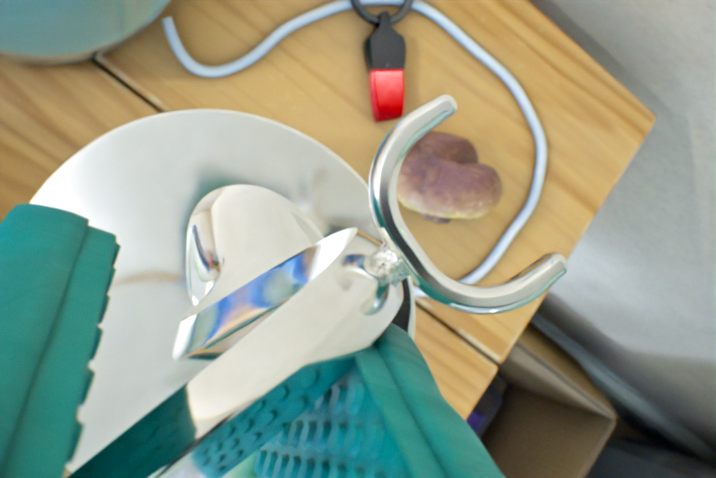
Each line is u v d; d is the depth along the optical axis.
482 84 0.464
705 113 0.516
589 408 1.073
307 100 0.436
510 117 0.469
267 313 0.138
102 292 0.079
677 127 0.549
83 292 0.077
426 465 0.071
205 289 0.183
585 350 1.195
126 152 0.189
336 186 0.191
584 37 0.524
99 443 0.193
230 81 0.425
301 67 0.436
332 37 0.440
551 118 0.476
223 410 0.081
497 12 0.466
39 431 0.053
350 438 0.081
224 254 0.184
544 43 0.474
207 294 0.177
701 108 0.514
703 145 0.549
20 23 0.327
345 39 0.442
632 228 0.731
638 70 0.519
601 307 0.979
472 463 0.073
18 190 0.398
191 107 0.420
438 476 0.070
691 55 0.476
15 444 0.051
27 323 0.065
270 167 0.190
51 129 0.402
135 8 0.346
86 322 0.071
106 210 0.190
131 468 0.080
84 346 0.067
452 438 0.077
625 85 0.543
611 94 0.486
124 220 0.190
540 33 0.474
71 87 0.404
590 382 1.104
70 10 0.323
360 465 0.079
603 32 0.507
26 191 0.399
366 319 0.092
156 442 0.081
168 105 0.417
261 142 0.190
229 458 0.082
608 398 1.283
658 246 0.732
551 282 0.099
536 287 0.098
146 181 0.190
